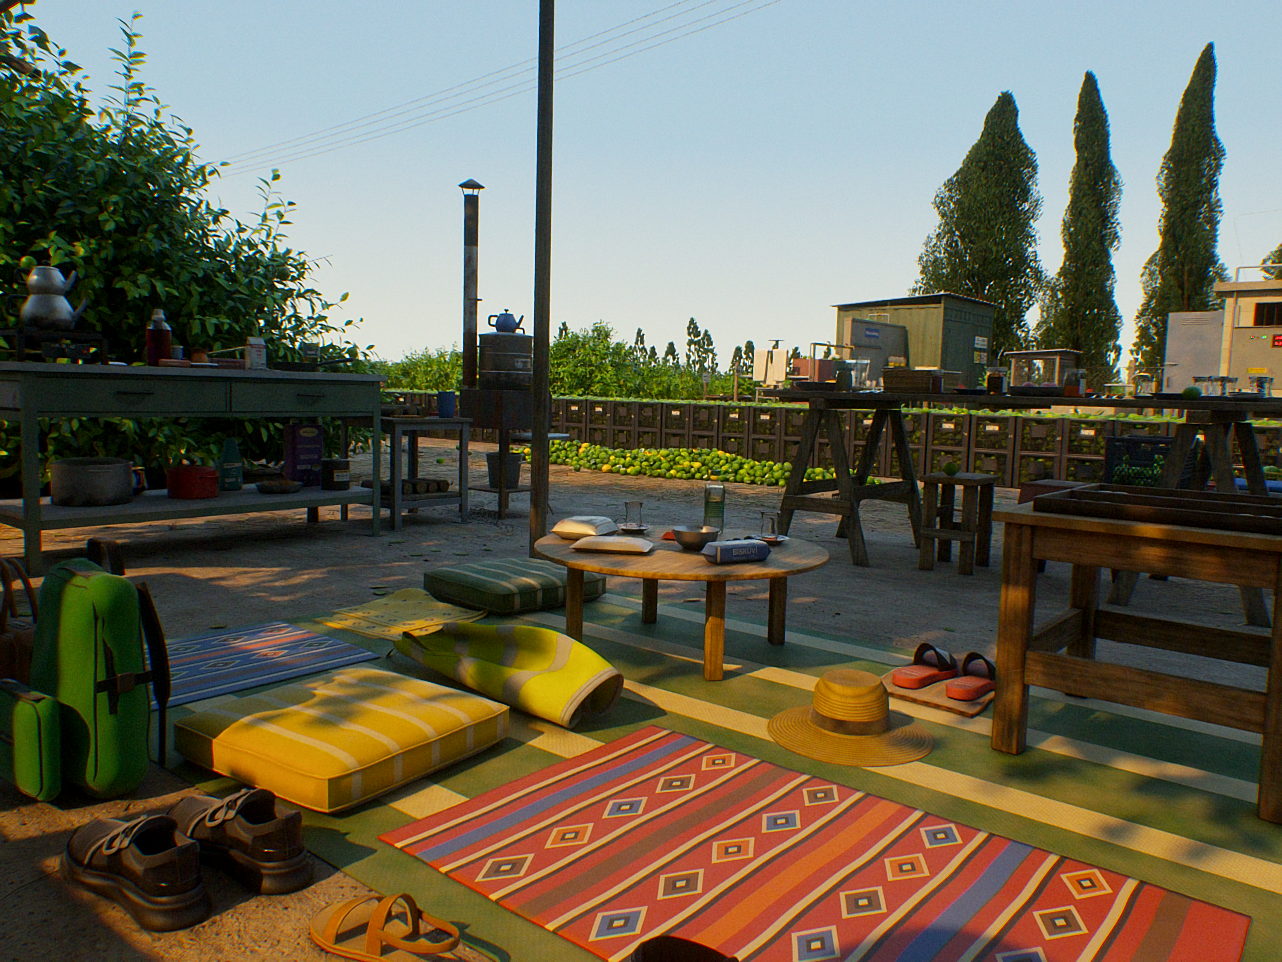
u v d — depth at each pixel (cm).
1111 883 145.4
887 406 460.1
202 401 384.5
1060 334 2032.4
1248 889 146.0
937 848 154.7
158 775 176.4
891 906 136.8
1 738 162.7
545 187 364.6
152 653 172.9
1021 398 360.7
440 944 114.5
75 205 539.4
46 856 145.8
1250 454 374.3
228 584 341.4
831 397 410.8
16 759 160.5
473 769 181.8
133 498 396.3
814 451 897.3
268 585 341.5
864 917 133.7
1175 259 1859.2
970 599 350.9
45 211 535.4
